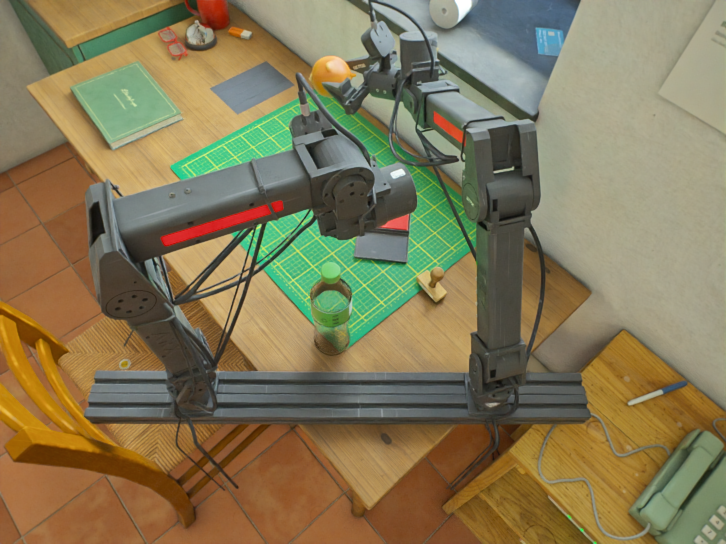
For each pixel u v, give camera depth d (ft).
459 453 5.246
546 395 2.903
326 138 1.765
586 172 2.993
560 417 2.842
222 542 4.735
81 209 6.671
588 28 2.509
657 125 2.515
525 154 2.116
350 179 1.726
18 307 5.898
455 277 3.450
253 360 3.081
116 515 4.814
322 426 2.892
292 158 1.735
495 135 2.112
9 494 4.869
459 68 3.226
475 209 2.172
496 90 3.111
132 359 4.023
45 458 2.430
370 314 3.265
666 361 3.335
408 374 2.935
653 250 2.938
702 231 2.645
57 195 6.775
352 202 1.810
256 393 2.842
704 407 3.146
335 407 2.840
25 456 2.307
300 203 1.760
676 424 3.083
